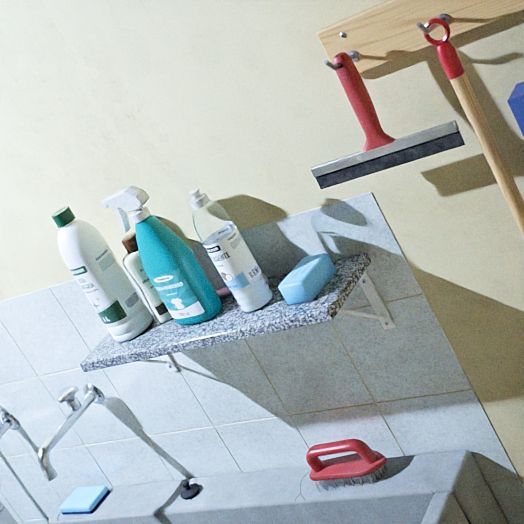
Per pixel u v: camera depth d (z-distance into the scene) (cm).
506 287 161.9
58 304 213.8
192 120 172.2
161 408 216.9
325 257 167.2
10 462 254.7
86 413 229.8
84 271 184.8
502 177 144.1
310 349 188.1
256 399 202.0
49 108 185.4
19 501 262.6
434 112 151.2
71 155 189.2
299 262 170.1
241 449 212.3
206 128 171.8
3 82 187.1
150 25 165.7
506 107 145.7
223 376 202.8
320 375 190.5
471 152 152.0
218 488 214.2
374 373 184.2
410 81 150.3
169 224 187.5
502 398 174.2
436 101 150.1
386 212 164.5
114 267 186.9
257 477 210.2
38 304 216.7
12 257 212.5
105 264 185.6
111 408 224.7
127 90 175.1
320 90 157.9
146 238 175.0
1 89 188.2
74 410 218.8
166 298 179.8
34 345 225.0
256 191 174.2
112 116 179.7
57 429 214.4
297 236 175.2
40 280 212.4
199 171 177.5
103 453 235.0
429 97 150.3
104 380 220.5
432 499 175.6
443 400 180.2
